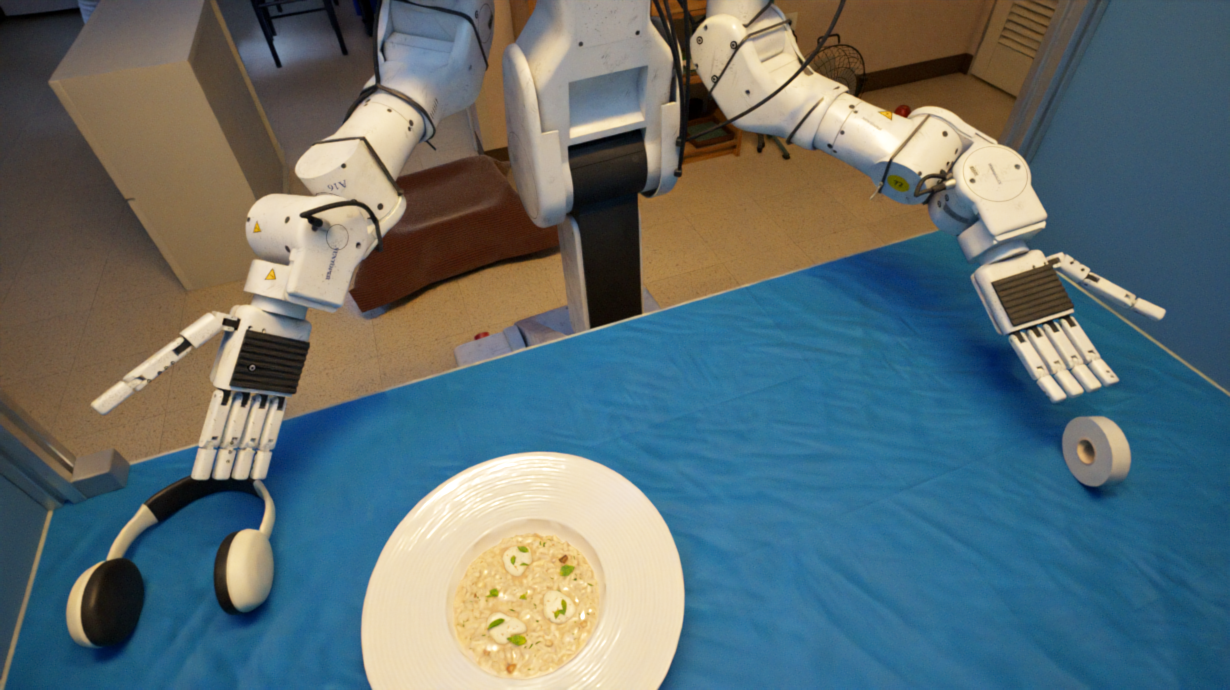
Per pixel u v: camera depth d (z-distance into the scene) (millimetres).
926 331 900
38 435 691
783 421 795
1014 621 618
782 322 921
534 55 771
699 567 664
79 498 735
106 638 590
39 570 681
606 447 774
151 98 1831
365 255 700
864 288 969
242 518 719
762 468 747
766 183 2655
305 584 662
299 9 4374
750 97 836
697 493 726
